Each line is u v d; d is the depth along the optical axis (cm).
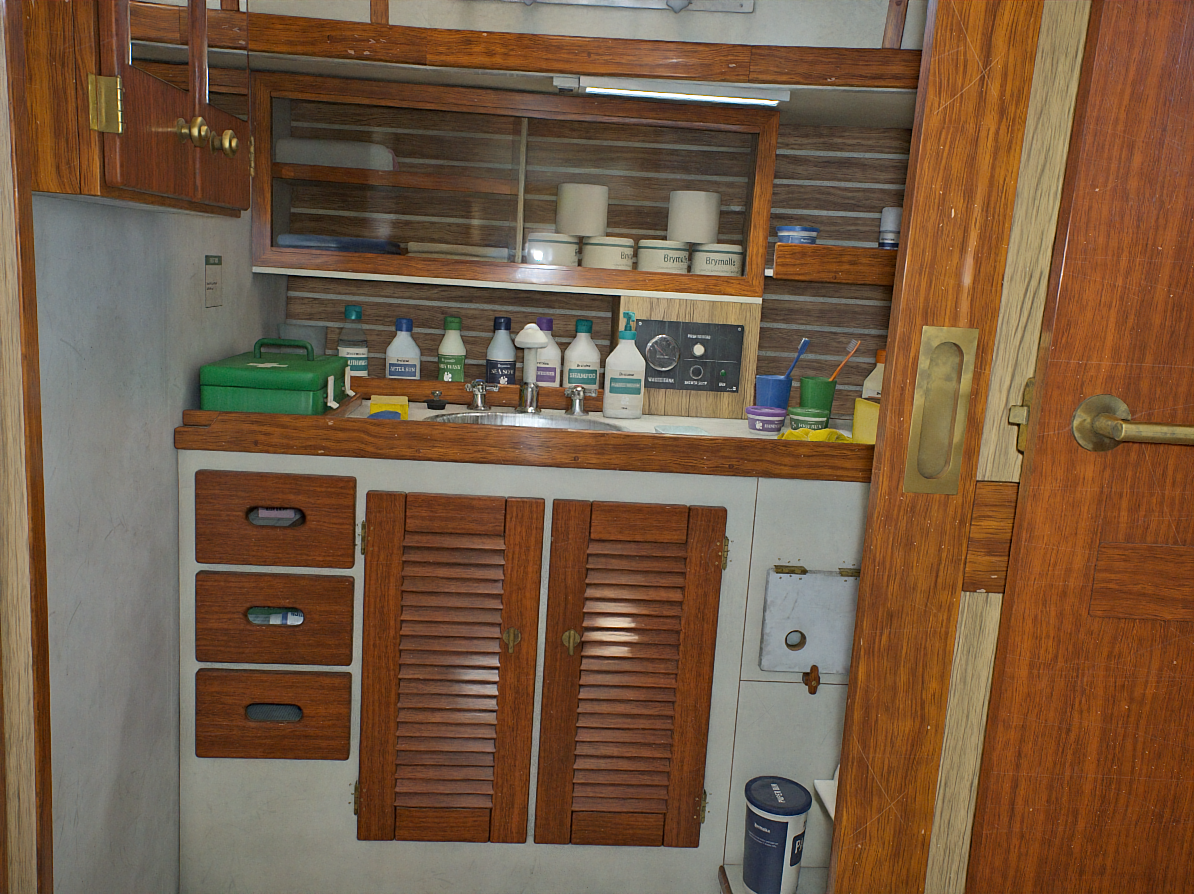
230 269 174.5
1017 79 79.9
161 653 150.5
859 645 88.3
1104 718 81.7
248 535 153.7
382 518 154.4
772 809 156.8
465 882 168.1
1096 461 77.3
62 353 114.0
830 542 160.9
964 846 92.6
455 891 168.3
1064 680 80.4
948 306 82.9
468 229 213.9
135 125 98.9
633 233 212.9
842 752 91.5
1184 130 73.5
